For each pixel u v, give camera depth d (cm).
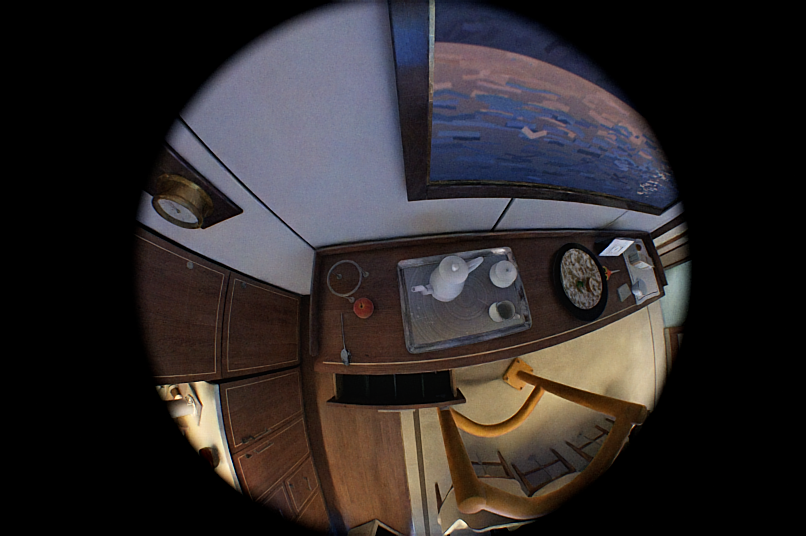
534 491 53.6
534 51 10.2
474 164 32.1
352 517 73.1
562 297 56.1
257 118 17.4
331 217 48.1
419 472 96.2
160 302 30.0
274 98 15.6
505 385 119.3
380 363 53.3
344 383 63.8
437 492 78.2
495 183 36.4
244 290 80.3
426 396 58.1
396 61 13.2
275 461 58.8
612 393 97.8
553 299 56.6
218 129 15.6
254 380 72.6
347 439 108.7
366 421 114.9
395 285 61.8
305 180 33.6
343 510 76.5
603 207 45.1
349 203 43.6
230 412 48.6
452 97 19.1
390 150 30.1
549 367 119.9
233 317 69.3
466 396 119.1
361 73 15.8
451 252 64.8
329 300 61.0
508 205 49.6
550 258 62.1
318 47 10.9
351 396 59.8
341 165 31.8
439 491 79.5
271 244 56.8
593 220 54.5
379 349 54.9
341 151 28.6
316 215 46.1
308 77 14.5
